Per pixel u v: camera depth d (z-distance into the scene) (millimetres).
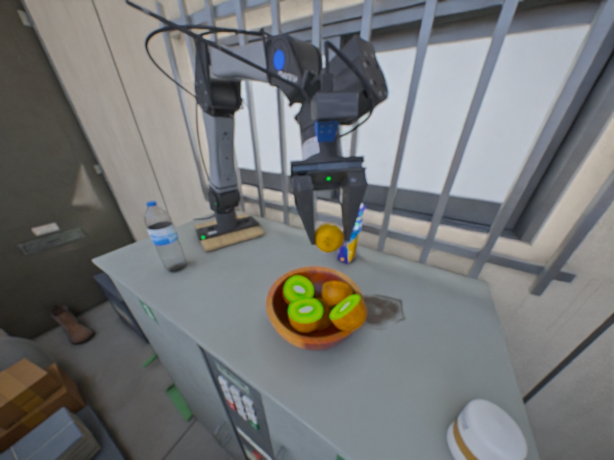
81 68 1028
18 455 768
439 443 239
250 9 475
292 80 273
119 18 752
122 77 890
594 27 259
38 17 1032
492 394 283
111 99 1008
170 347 544
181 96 675
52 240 1344
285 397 276
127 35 768
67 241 1401
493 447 187
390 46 455
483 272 494
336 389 285
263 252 580
